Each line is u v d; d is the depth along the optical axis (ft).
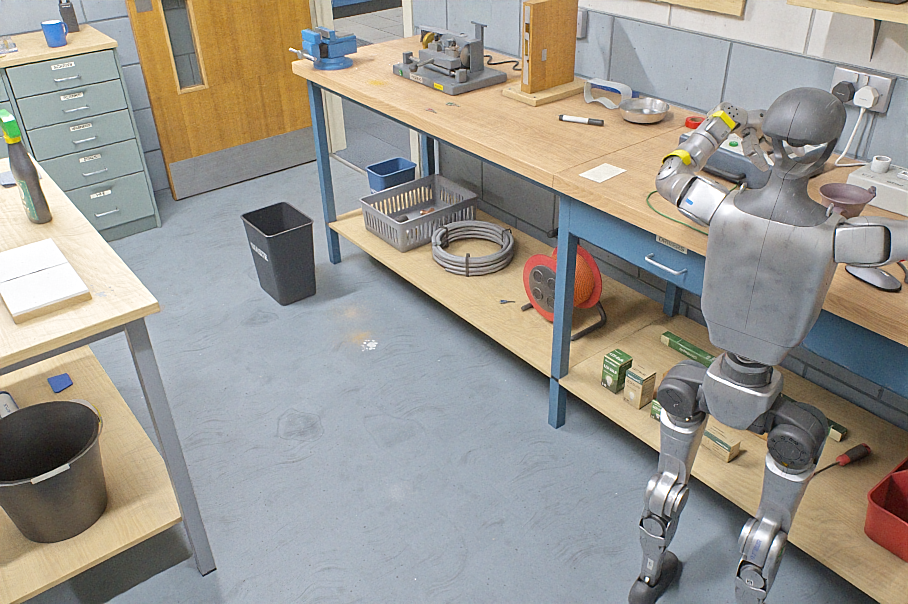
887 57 6.234
